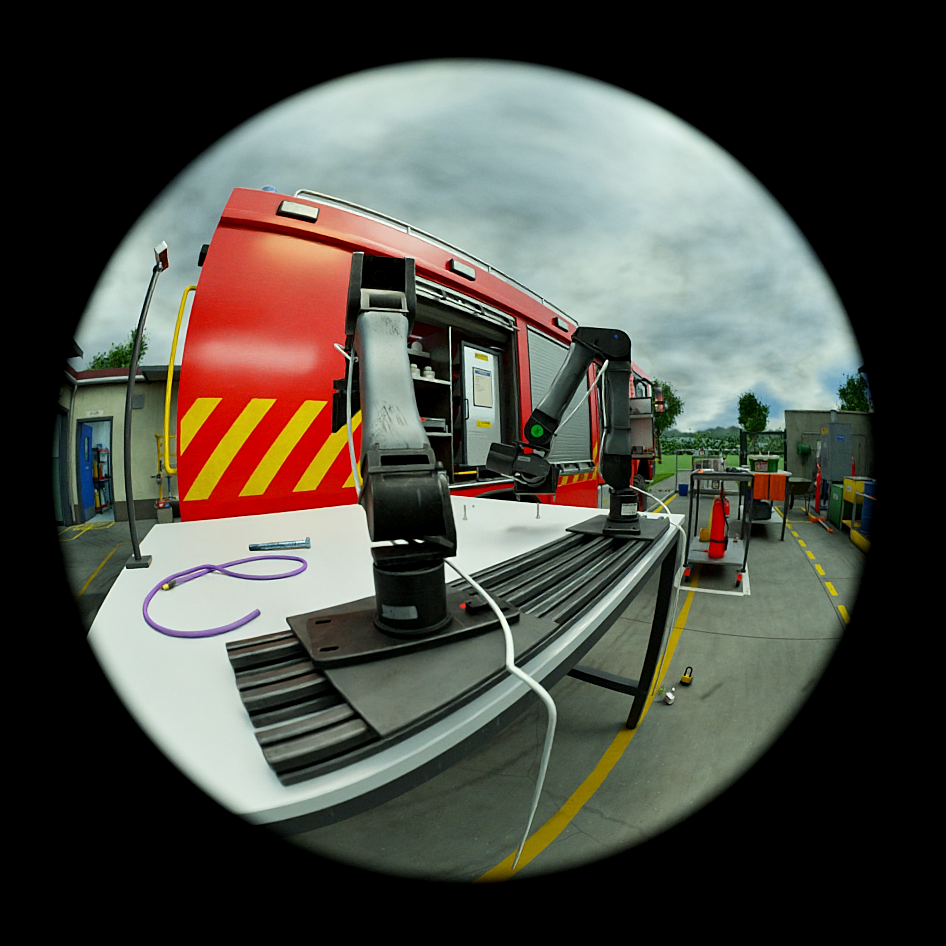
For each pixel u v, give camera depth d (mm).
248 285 1126
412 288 379
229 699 171
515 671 187
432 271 1861
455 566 291
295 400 1364
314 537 748
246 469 1209
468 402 2291
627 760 707
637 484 5332
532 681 178
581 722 971
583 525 664
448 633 247
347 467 1572
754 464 2965
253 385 1213
